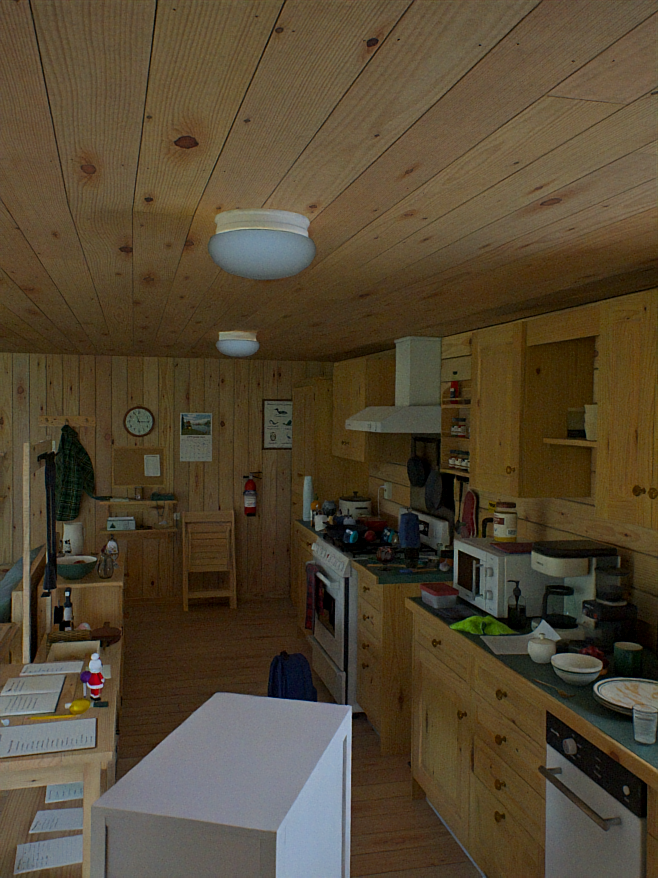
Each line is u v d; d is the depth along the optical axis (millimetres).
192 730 1798
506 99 1151
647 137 1306
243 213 1781
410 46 988
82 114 1231
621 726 2107
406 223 1903
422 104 1171
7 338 5244
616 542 3031
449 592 3321
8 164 1490
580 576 2868
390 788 3658
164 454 6937
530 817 2514
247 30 953
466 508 4281
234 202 1730
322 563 4865
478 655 2774
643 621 2843
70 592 3860
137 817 1438
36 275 2727
